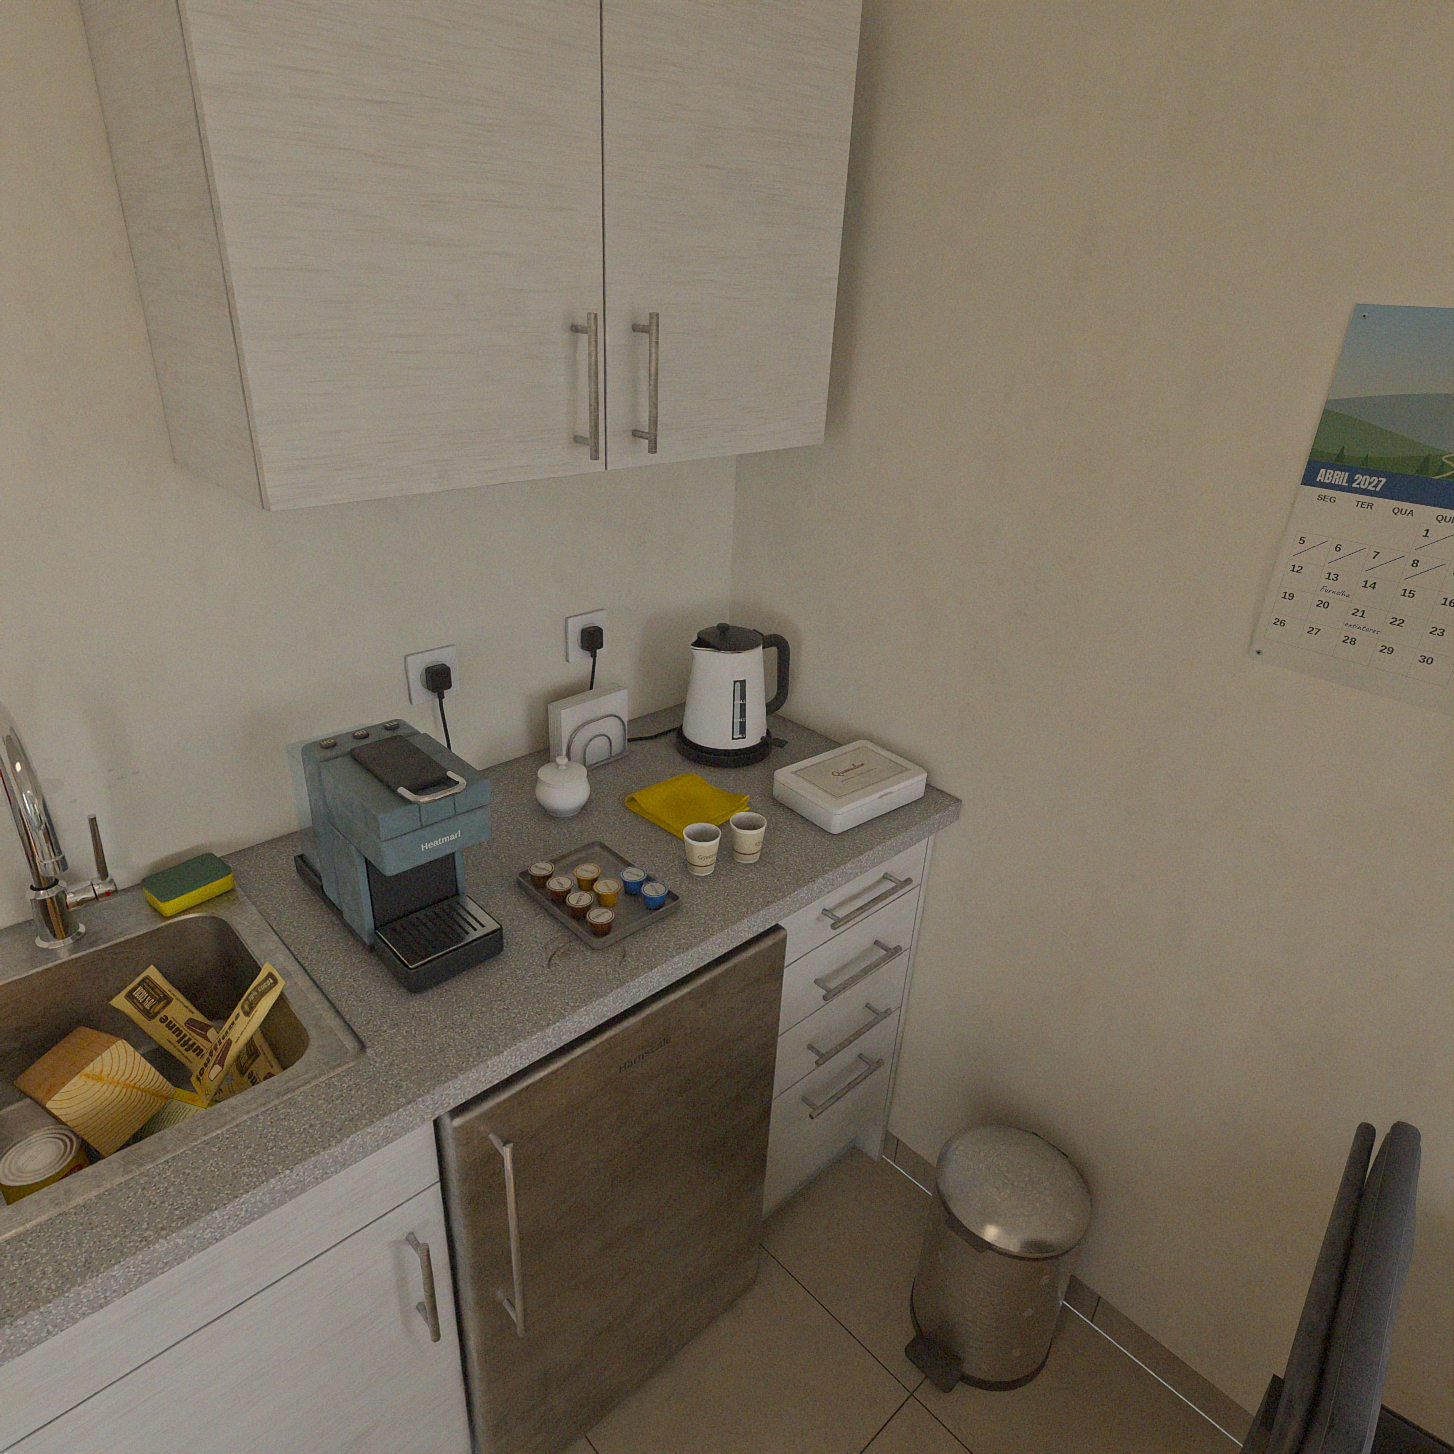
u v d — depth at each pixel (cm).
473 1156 111.0
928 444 151.3
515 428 114.4
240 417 97.2
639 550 174.7
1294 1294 144.6
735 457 183.0
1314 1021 131.3
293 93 87.6
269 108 86.7
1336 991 128.0
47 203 102.5
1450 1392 131.6
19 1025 117.5
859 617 171.3
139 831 131.6
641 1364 156.4
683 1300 158.7
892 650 167.8
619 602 175.8
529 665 166.8
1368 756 117.6
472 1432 141.5
